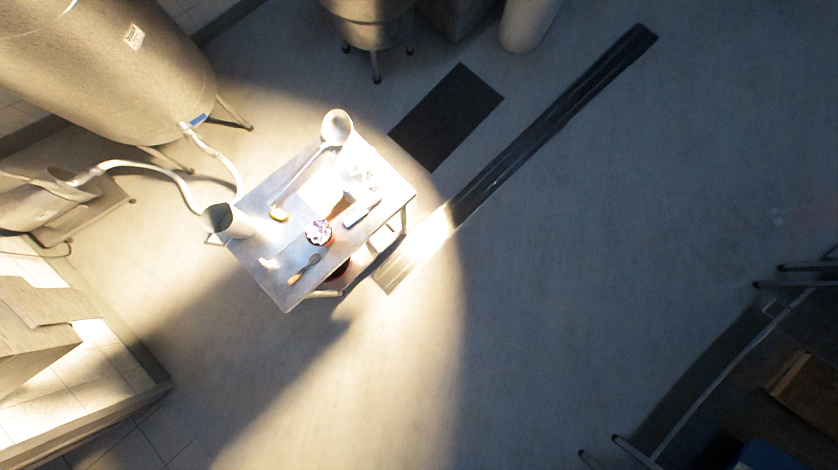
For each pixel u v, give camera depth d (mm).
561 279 1978
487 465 1766
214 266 1978
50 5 1168
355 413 1810
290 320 1913
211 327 1903
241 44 2306
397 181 1174
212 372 1853
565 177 2121
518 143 2181
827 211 2077
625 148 2165
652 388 1858
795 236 2046
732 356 1902
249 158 2131
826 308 1741
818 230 2053
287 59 2290
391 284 2081
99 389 1549
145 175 2097
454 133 2179
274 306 1930
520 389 1844
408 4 1686
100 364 1636
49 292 1307
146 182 2087
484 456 1774
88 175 1867
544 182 2113
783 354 1694
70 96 1384
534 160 2146
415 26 2357
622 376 1868
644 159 2148
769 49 2298
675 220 2063
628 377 1867
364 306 1933
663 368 1881
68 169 2097
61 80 1318
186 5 2092
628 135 2184
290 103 2220
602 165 2140
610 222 2058
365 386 1839
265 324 1907
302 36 2329
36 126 2069
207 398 1826
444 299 1946
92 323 1775
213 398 1826
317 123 2191
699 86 2253
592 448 1792
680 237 2040
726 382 1662
